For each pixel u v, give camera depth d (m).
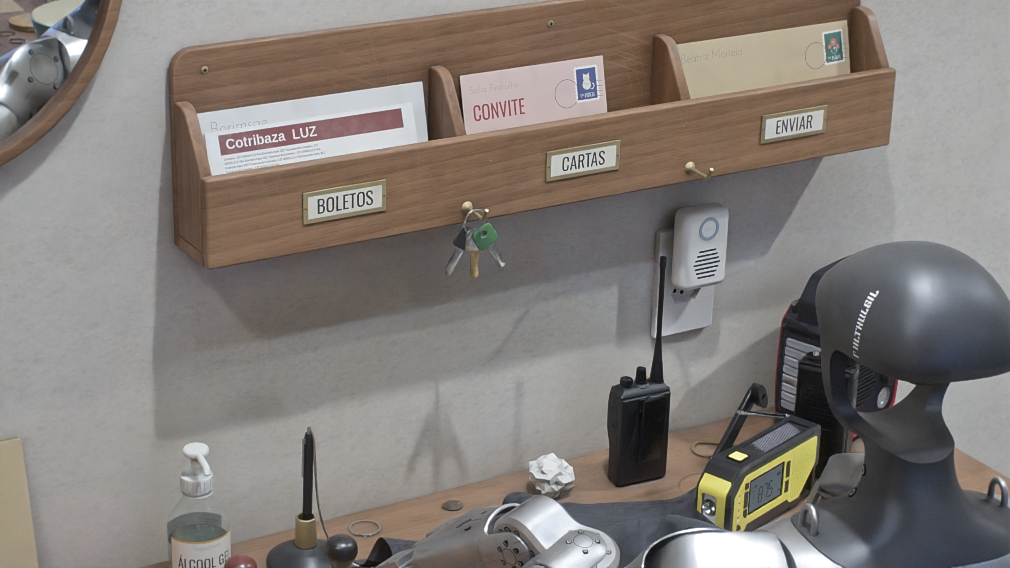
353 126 1.938
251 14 1.872
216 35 1.861
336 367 2.048
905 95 2.323
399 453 2.124
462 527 1.659
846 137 2.191
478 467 2.184
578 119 2.006
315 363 2.034
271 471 2.049
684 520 2.012
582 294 2.178
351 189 1.894
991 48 2.368
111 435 1.942
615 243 2.178
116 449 1.950
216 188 1.824
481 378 2.146
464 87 1.996
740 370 2.333
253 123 1.890
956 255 1.367
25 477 1.890
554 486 2.138
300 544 2.000
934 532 1.392
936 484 1.399
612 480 2.185
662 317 2.141
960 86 2.363
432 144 1.926
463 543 1.638
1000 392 2.574
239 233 1.851
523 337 2.157
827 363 1.408
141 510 1.987
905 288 1.340
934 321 1.325
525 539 1.581
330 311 2.023
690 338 2.278
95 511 1.961
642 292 2.220
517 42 2.016
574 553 1.556
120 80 1.828
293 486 2.069
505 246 2.106
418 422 2.123
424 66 1.971
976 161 2.416
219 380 1.983
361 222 1.913
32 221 1.829
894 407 1.465
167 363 1.948
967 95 2.373
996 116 2.409
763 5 2.159
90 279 1.877
